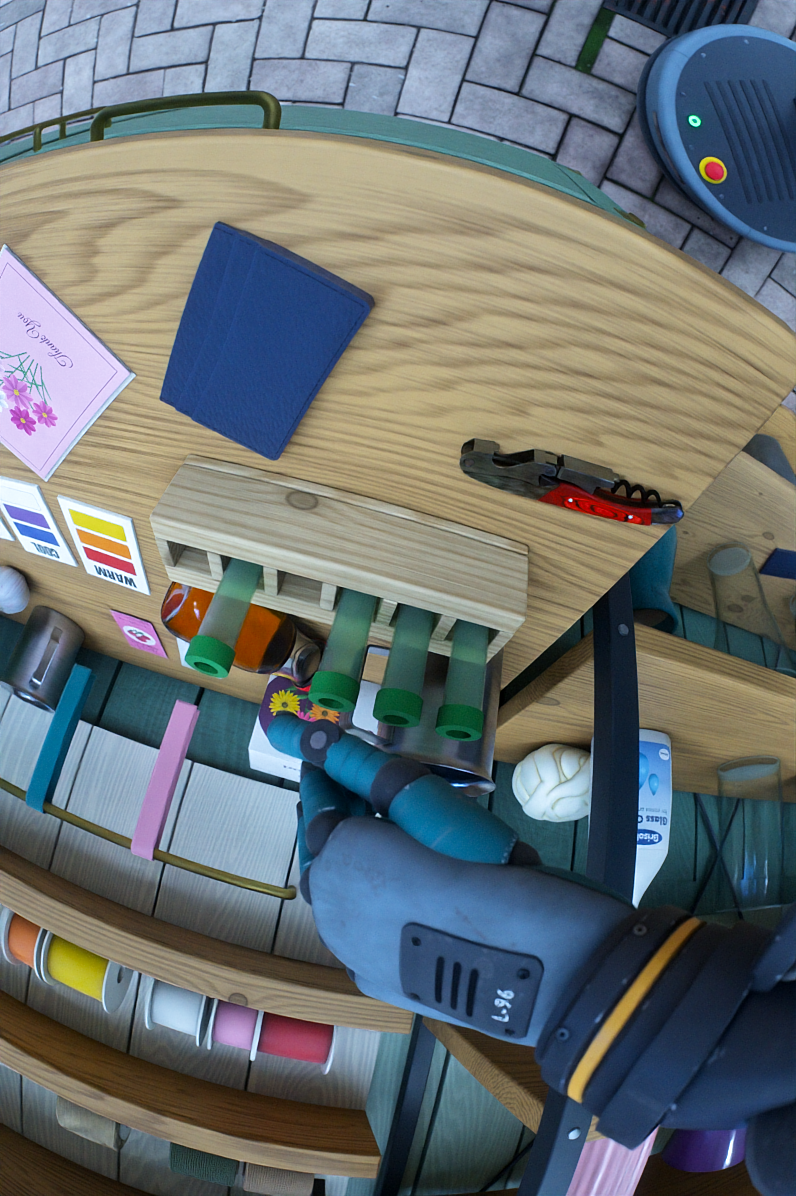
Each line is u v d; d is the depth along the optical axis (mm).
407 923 112
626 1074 59
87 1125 202
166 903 451
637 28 279
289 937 468
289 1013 336
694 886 608
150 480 266
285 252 139
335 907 127
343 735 167
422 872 118
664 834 405
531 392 182
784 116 247
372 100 534
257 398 197
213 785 534
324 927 132
